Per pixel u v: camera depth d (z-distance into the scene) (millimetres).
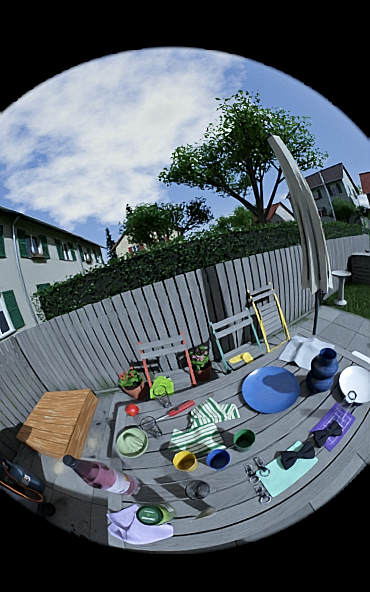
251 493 120
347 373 283
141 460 332
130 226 8861
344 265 1889
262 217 6768
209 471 251
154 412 576
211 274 1516
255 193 5957
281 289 1690
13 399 867
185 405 560
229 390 587
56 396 1348
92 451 785
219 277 1535
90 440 916
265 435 308
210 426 421
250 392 521
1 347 1022
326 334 1274
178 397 641
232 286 1578
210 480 216
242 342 1774
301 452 162
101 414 1291
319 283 730
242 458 261
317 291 804
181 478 244
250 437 303
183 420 500
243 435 323
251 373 614
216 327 1151
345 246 1784
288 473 126
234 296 1609
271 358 667
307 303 1840
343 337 1028
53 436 719
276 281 1650
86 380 1619
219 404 521
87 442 886
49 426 834
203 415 473
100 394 1651
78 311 1417
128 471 281
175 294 1515
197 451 341
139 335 1565
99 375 1623
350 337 939
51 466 461
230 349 1781
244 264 1540
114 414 1285
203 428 420
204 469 263
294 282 1702
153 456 348
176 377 1127
